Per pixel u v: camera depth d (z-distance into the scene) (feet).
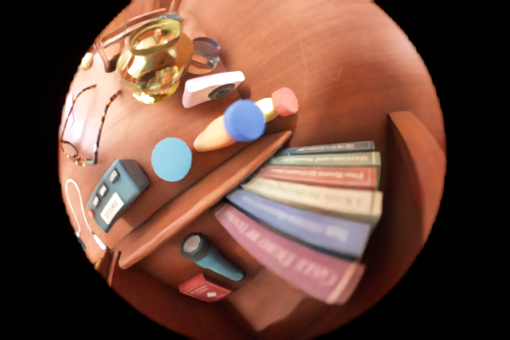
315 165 0.438
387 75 0.165
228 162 0.679
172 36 0.231
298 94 0.531
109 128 0.309
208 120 0.681
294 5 0.208
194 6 0.409
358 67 0.251
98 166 0.254
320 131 0.556
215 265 0.365
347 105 0.383
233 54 0.625
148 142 0.474
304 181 0.389
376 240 0.218
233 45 0.573
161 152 0.405
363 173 0.252
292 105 0.437
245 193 0.497
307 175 0.404
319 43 0.298
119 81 0.199
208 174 0.653
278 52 0.450
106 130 0.295
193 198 0.437
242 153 0.710
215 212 0.457
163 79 0.317
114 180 0.218
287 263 0.168
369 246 0.293
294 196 0.347
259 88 0.674
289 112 0.434
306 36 0.310
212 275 0.448
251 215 0.395
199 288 0.329
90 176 0.199
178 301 0.182
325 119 0.501
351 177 0.273
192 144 0.623
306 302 0.267
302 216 0.265
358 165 0.294
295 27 0.304
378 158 0.245
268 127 0.814
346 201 0.223
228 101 0.761
